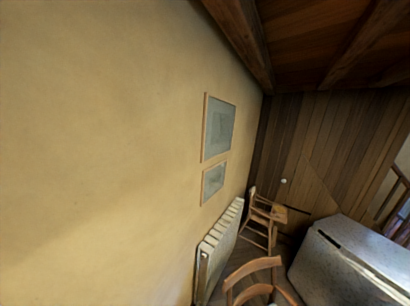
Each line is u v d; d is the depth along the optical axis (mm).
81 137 276
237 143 1245
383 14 436
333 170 1492
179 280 867
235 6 426
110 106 310
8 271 222
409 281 758
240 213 1545
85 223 318
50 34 206
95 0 240
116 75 304
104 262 382
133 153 391
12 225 217
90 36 248
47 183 245
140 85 359
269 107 1748
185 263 884
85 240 325
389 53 796
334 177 1500
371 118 1226
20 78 192
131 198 418
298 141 1640
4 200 204
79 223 307
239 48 685
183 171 626
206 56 570
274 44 804
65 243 290
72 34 227
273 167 1892
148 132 418
